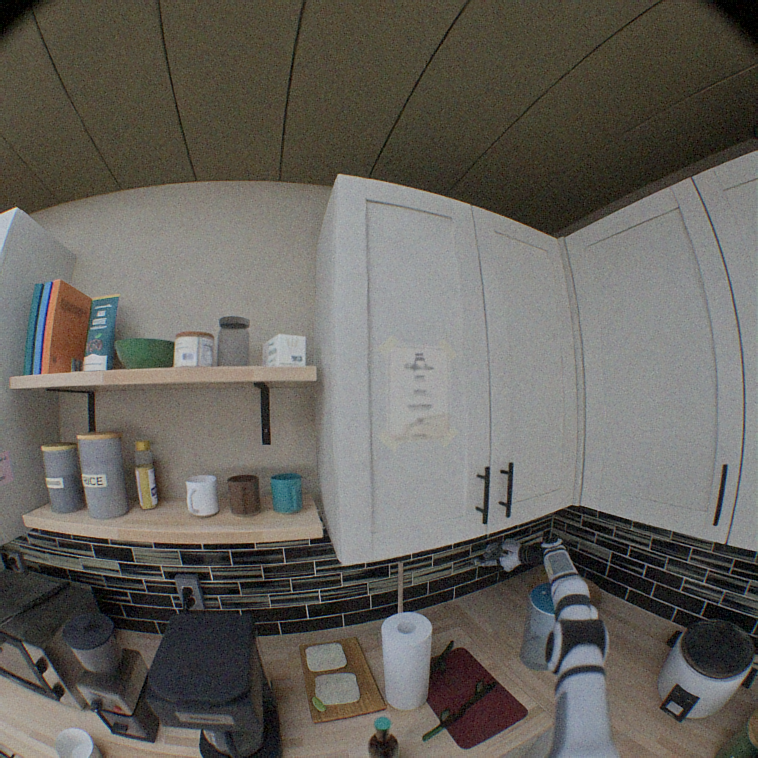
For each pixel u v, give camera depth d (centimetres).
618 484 59.1
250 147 60.9
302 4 20.5
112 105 29.3
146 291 67.1
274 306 79.3
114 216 61.5
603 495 62.6
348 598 83.6
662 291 45.4
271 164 69.8
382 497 54.4
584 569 91.1
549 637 35.4
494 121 52.5
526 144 58.6
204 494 58.5
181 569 67.8
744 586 28.6
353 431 52.1
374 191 54.0
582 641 29.2
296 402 81.0
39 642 22.4
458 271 59.8
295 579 78.5
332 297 53.3
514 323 65.3
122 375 46.5
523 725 36.3
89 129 32.2
